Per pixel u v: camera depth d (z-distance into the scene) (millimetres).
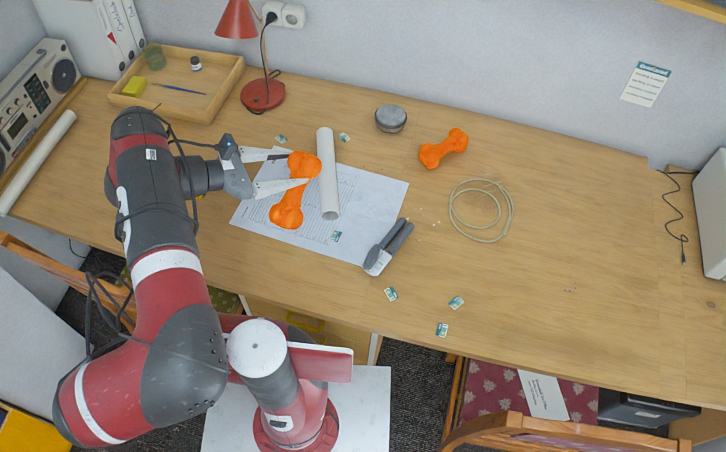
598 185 1424
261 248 1278
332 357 693
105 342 1866
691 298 1208
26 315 1417
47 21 1472
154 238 564
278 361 627
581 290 1224
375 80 1597
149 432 1675
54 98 1519
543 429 834
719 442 1408
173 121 1532
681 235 1320
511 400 1320
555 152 1494
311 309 1186
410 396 1793
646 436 794
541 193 1400
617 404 1544
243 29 1241
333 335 1429
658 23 1131
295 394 793
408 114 1565
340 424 1144
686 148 1415
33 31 1465
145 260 552
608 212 1368
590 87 1366
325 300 1200
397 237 1272
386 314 1183
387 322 1171
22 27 1411
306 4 1423
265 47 1497
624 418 1646
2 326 1312
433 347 1158
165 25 1632
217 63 1680
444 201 1376
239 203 1356
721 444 1393
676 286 1230
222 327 884
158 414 480
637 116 1388
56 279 1904
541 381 1349
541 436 934
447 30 1365
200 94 1596
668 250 1296
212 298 1481
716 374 1082
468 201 1378
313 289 1216
